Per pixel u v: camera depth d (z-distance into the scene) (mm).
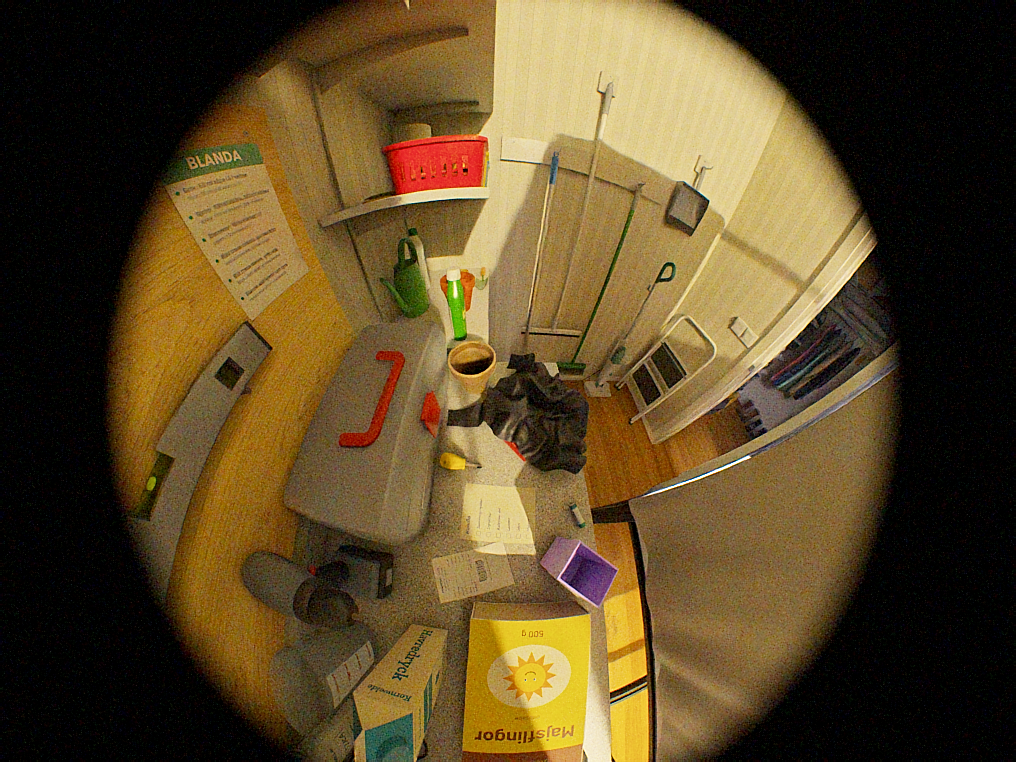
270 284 145
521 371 469
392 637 175
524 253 849
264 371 156
